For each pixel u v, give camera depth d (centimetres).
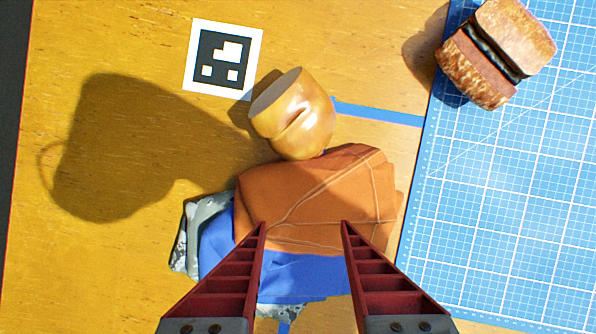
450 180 42.3
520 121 41.2
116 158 45.2
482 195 42.1
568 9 39.9
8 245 47.1
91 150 45.3
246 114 43.6
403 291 15.1
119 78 44.3
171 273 45.9
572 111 40.7
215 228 40.2
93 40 44.2
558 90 40.7
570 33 40.1
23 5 50.3
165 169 44.8
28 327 47.8
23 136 45.8
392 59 42.0
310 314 45.0
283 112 34.5
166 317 13.9
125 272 46.3
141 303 46.5
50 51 44.7
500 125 41.4
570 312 42.5
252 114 36.8
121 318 46.8
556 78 40.6
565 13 40.0
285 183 39.6
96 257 46.4
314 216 40.6
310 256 41.7
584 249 41.8
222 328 13.3
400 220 43.4
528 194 41.8
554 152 41.2
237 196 41.0
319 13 42.1
